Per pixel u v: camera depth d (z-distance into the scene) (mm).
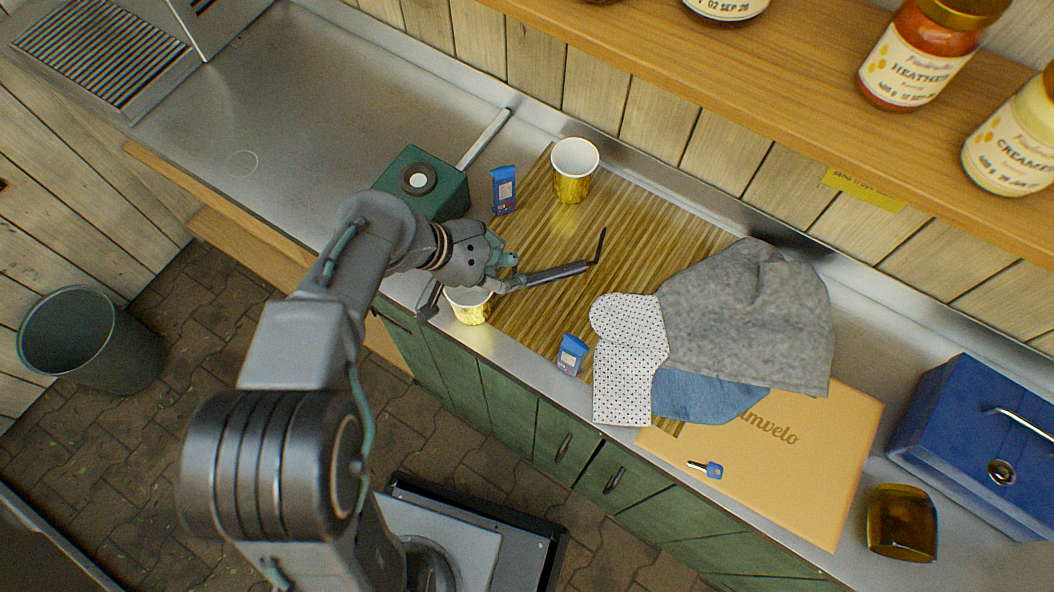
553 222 1035
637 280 990
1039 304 802
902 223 824
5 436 1786
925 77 512
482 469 1731
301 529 375
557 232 1027
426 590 694
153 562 1645
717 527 984
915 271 880
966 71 578
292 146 1107
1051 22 546
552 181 1068
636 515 1335
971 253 798
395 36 1140
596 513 1681
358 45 1202
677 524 1153
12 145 1386
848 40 595
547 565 1396
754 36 599
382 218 636
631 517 1395
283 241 1474
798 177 863
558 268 984
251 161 1095
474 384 1195
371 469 1736
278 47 1203
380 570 562
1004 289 815
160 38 1199
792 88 573
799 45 594
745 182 934
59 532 1679
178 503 369
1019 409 811
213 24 1152
